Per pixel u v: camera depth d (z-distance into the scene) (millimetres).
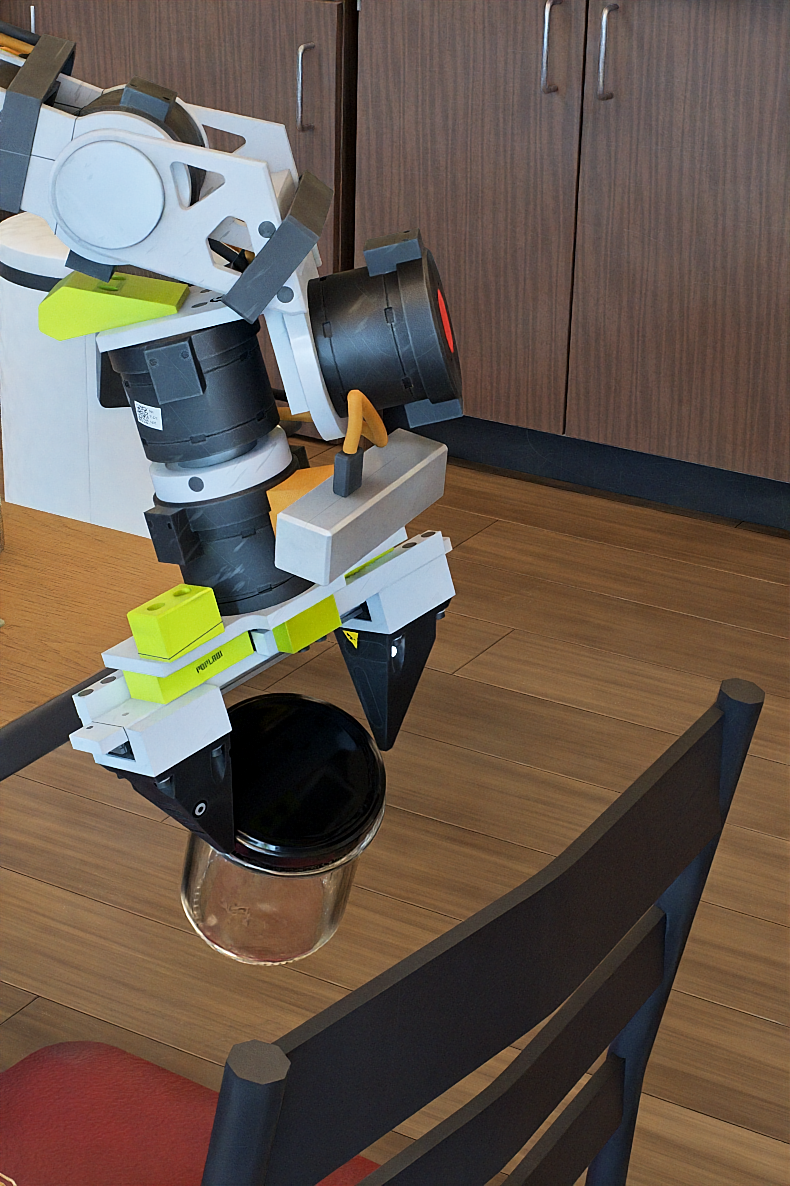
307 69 3637
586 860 910
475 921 856
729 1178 2049
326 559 864
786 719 2928
